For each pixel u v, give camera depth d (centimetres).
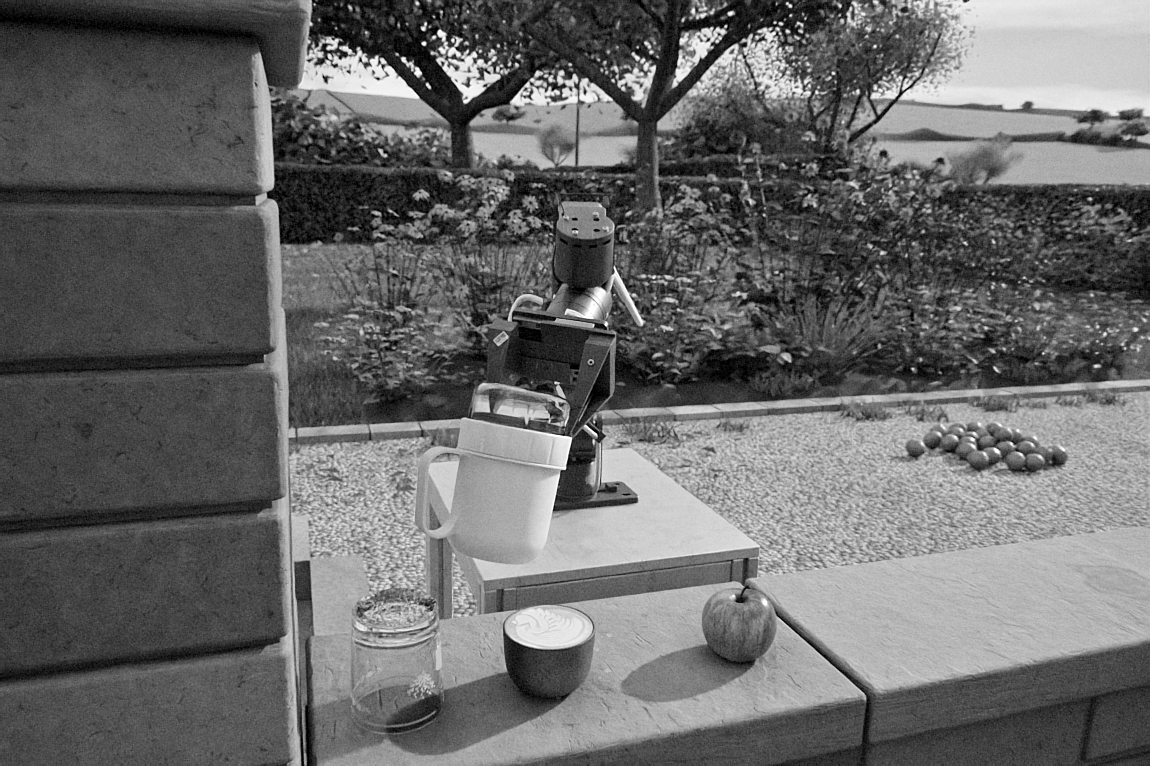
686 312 385.4
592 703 77.2
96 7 45.5
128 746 56.8
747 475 284.3
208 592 56.2
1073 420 368.1
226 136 51.0
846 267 453.5
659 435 325.0
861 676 82.6
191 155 50.7
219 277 52.3
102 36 48.0
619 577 108.0
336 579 198.9
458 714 75.1
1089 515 255.7
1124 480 289.2
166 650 56.2
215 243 51.8
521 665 76.0
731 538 115.9
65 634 53.9
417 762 68.6
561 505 124.2
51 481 51.9
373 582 200.3
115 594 54.3
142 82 49.1
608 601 96.6
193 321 52.3
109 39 48.1
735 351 403.5
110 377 51.8
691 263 469.6
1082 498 270.4
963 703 83.8
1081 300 450.1
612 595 108.2
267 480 56.0
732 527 119.7
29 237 48.6
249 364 54.7
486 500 74.6
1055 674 87.2
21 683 54.1
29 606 52.9
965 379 426.7
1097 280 917.1
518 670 76.5
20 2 44.5
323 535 226.4
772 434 334.0
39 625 53.3
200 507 55.9
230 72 50.4
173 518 55.2
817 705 78.2
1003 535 238.6
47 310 49.7
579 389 82.0
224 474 55.0
